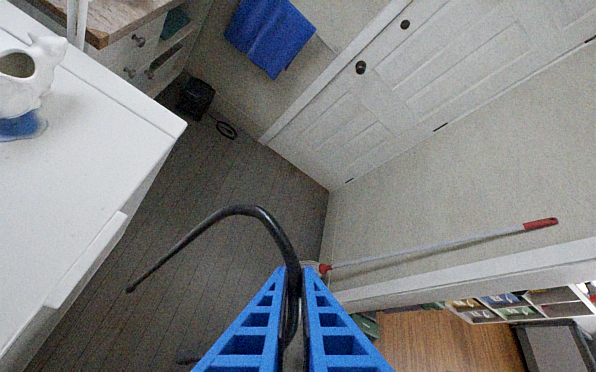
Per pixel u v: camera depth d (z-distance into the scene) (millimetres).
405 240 1451
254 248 1653
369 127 1822
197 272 1374
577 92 1157
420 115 1681
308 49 1505
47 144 426
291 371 1469
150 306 1184
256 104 1847
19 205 374
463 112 1608
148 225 1320
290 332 119
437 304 1554
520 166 1176
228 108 1904
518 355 3560
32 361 905
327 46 1401
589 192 934
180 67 1704
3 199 366
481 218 1186
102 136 484
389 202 1718
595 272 869
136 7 716
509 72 1398
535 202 1051
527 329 3637
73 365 961
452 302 2811
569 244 887
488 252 1086
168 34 1270
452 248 1216
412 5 1263
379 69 1517
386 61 1478
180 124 605
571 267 873
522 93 1376
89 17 612
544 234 970
